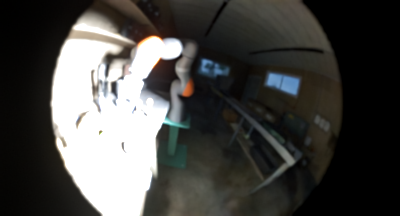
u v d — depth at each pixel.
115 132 0.351
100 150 0.204
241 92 5.997
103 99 0.383
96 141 0.224
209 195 0.714
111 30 0.403
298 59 1.451
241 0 0.774
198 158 1.310
